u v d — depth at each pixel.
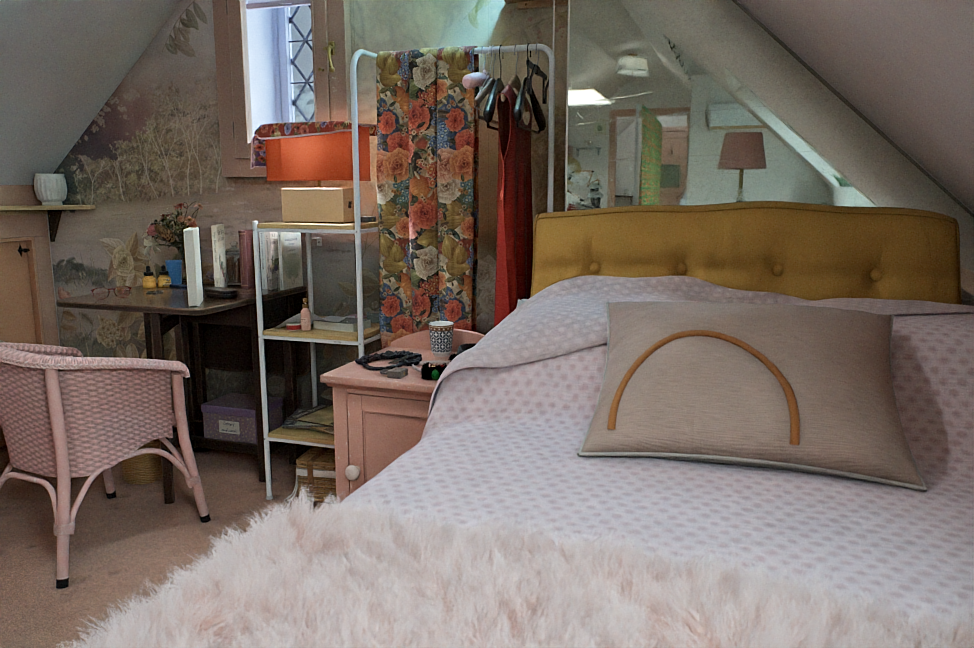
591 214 2.292
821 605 0.829
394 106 2.607
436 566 0.920
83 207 3.417
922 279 1.981
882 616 0.803
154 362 2.373
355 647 0.779
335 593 0.839
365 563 0.931
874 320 1.477
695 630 0.824
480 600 0.835
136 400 2.402
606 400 1.435
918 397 1.467
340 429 2.198
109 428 2.335
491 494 1.245
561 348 1.703
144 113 3.287
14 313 3.457
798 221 2.089
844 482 1.286
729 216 2.151
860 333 1.417
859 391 1.319
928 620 0.830
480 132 2.814
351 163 2.602
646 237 2.198
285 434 2.799
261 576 0.896
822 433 1.289
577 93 2.346
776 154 2.190
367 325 2.794
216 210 3.246
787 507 1.192
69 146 3.425
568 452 1.442
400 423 2.136
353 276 3.082
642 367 1.434
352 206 2.704
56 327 3.636
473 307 2.676
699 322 1.471
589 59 2.318
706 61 2.212
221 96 3.096
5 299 3.411
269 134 2.654
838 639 0.781
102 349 3.578
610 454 1.399
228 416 3.064
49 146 3.334
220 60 3.071
